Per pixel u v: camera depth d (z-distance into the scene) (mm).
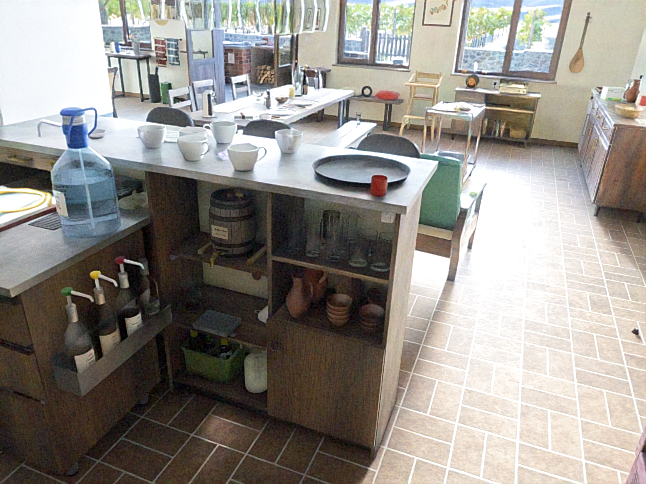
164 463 2068
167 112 2892
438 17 7209
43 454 1860
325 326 1974
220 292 2434
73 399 1861
